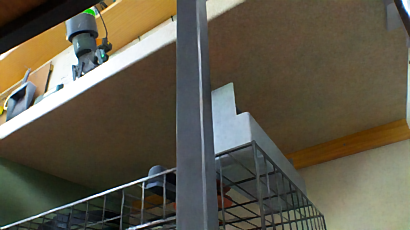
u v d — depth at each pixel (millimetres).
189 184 229
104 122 727
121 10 1509
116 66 590
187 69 275
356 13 504
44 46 2062
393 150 818
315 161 895
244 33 523
